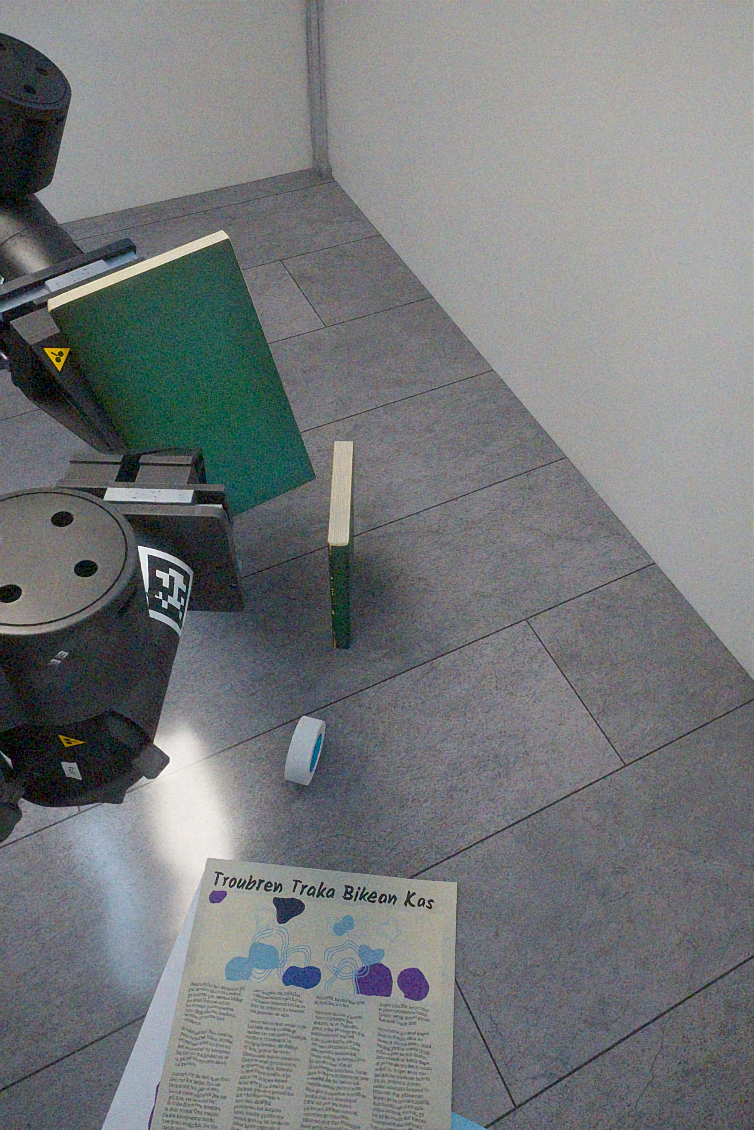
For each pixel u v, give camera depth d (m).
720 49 0.518
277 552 0.790
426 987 0.561
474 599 0.763
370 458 0.870
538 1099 0.526
